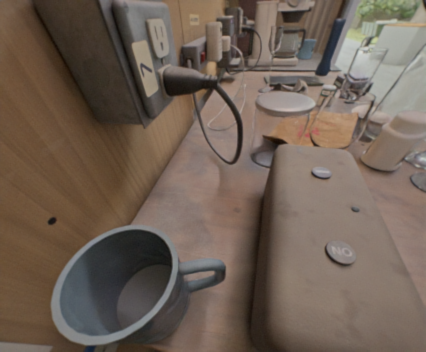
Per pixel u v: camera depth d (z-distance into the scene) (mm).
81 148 181
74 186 178
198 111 390
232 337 172
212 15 596
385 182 318
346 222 145
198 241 246
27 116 134
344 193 168
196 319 183
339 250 125
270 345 102
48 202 156
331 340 94
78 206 185
